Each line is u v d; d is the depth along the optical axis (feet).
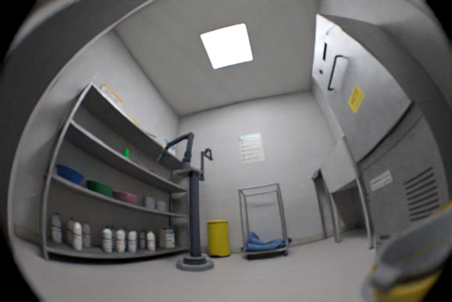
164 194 7.211
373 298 0.187
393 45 1.286
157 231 5.887
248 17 4.920
